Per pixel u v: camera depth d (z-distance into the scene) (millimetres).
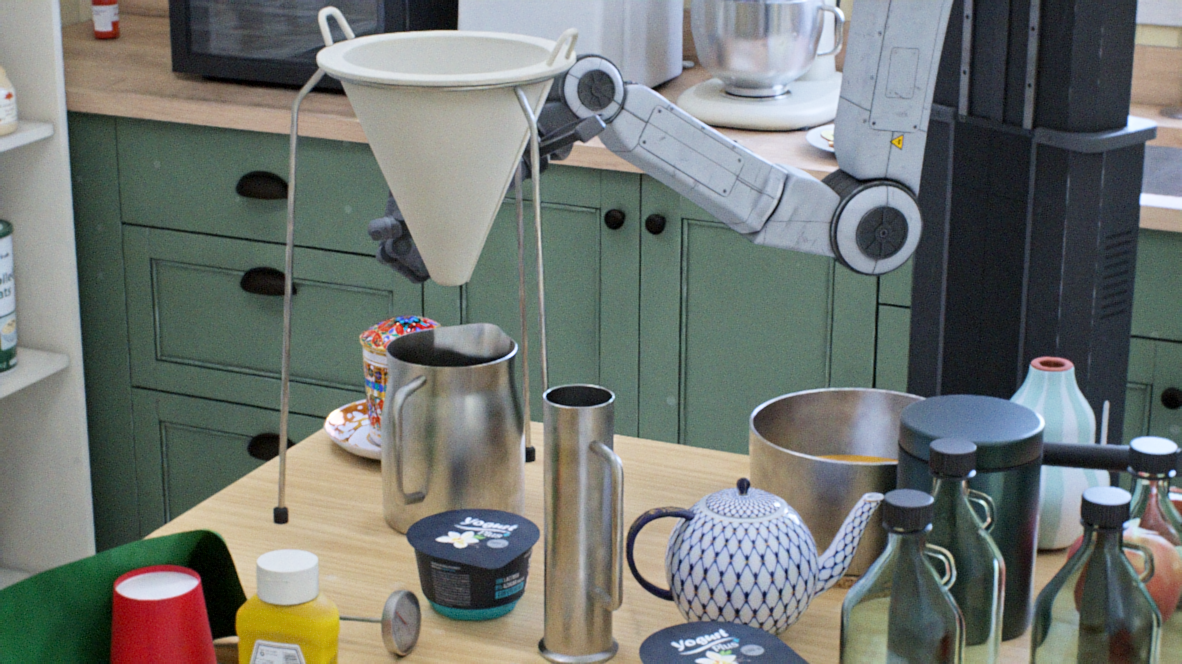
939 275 2573
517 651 1762
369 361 2138
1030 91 2422
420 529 1834
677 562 1744
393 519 1982
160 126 3644
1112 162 2406
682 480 2103
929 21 2314
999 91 2459
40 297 3707
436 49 1980
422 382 1922
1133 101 3607
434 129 1838
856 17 2343
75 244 3779
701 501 1768
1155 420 3109
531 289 3459
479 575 1787
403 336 2005
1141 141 2426
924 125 2349
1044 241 2447
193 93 3651
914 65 2325
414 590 1869
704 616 1738
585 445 1687
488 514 1865
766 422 1976
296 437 3704
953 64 2505
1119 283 2464
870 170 2345
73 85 3707
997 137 2469
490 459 1950
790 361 3316
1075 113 2396
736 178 2313
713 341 3358
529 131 1897
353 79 1829
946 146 2528
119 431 3850
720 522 1733
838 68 3791
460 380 1926
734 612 1725
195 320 3732
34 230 3674
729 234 3300
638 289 3376
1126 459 1793
